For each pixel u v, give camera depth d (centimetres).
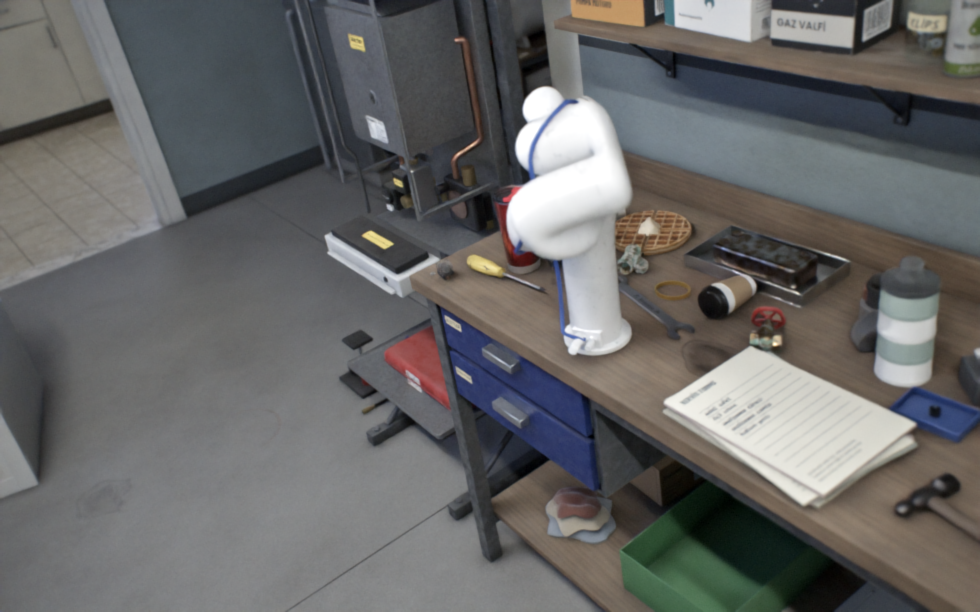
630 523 231.9
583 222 131.6
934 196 166.6
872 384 152.7
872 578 130.4
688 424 150.3
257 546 268.7
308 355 349.5
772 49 158.4
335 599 247.5
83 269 443.2
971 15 130.4
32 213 512.2
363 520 270.4
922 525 127.4
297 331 365.5
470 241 244.0
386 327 357.7
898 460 137.9
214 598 255.0
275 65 477.5
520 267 199.0
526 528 235.8
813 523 131.2
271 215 463.8
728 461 142.5
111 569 271.1
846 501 132.7
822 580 210.1
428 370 265.6
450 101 230.7
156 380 351.5
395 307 369.4
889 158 170.4
